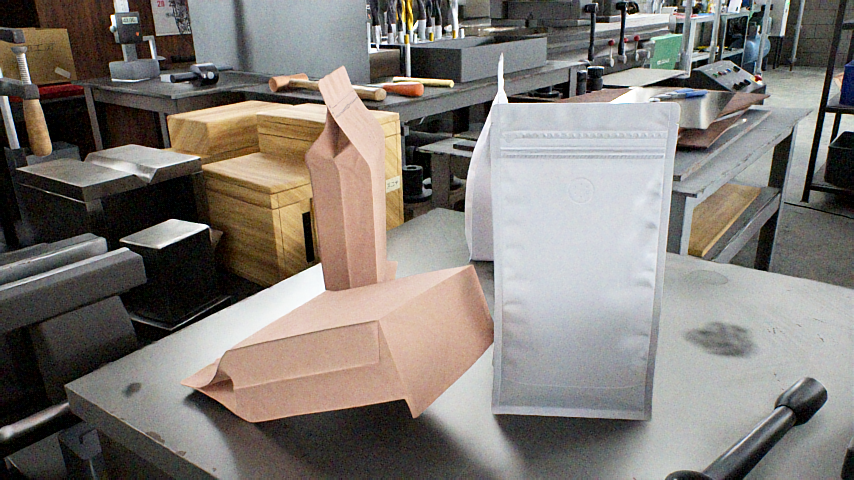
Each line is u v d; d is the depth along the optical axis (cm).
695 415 54.1
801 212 349.8
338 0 151.2
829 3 914.6
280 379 50.4
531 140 49.7
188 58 246.1
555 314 50.3
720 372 60.0
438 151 118.2
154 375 61.7
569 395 52.7
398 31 174.1
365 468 49.0
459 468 48.7
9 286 65.4
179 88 152.8
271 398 52.0
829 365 60.7
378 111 114.2
